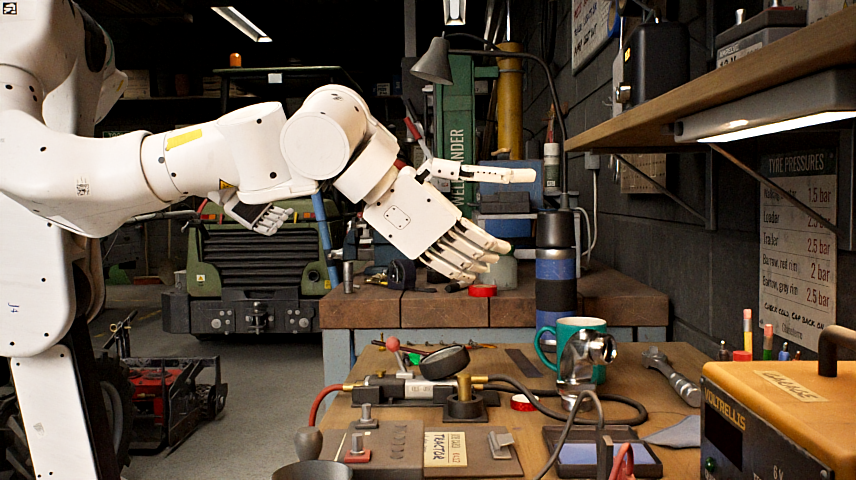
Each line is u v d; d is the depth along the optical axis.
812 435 0.433
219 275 4.592
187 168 0.761
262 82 5.596
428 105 3.357
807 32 0.419
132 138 0.770
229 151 0.759
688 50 1.042
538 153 3.813
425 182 0.775
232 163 0.764
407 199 0.774
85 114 1.177
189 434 3.193
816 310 0.892
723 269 1.217
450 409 0.931
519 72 3.273
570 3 2.759
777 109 0.510
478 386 1.012
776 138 1.007
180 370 3.245
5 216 1.074
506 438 0.816
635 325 1.467
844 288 0.837
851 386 0.531
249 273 4.596
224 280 4.650
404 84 3.429
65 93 1.121
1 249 1.076
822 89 0.447
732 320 1.181
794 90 0.484
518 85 3.271
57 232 1.091
